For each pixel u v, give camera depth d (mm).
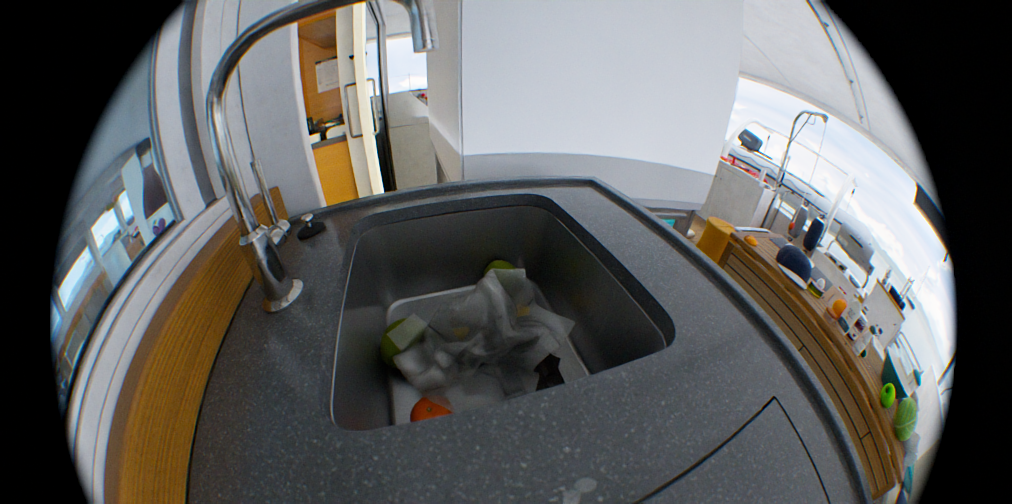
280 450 126
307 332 195
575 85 414
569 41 339
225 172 119
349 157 1307
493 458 139
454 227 410
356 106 1050
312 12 69
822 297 604
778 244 870
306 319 205
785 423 138
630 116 482
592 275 333
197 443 110
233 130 206
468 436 147
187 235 158
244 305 216
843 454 98
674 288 249
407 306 457
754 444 132
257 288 236
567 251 380
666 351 192
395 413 322
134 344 80
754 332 209
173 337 110
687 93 442
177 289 130
